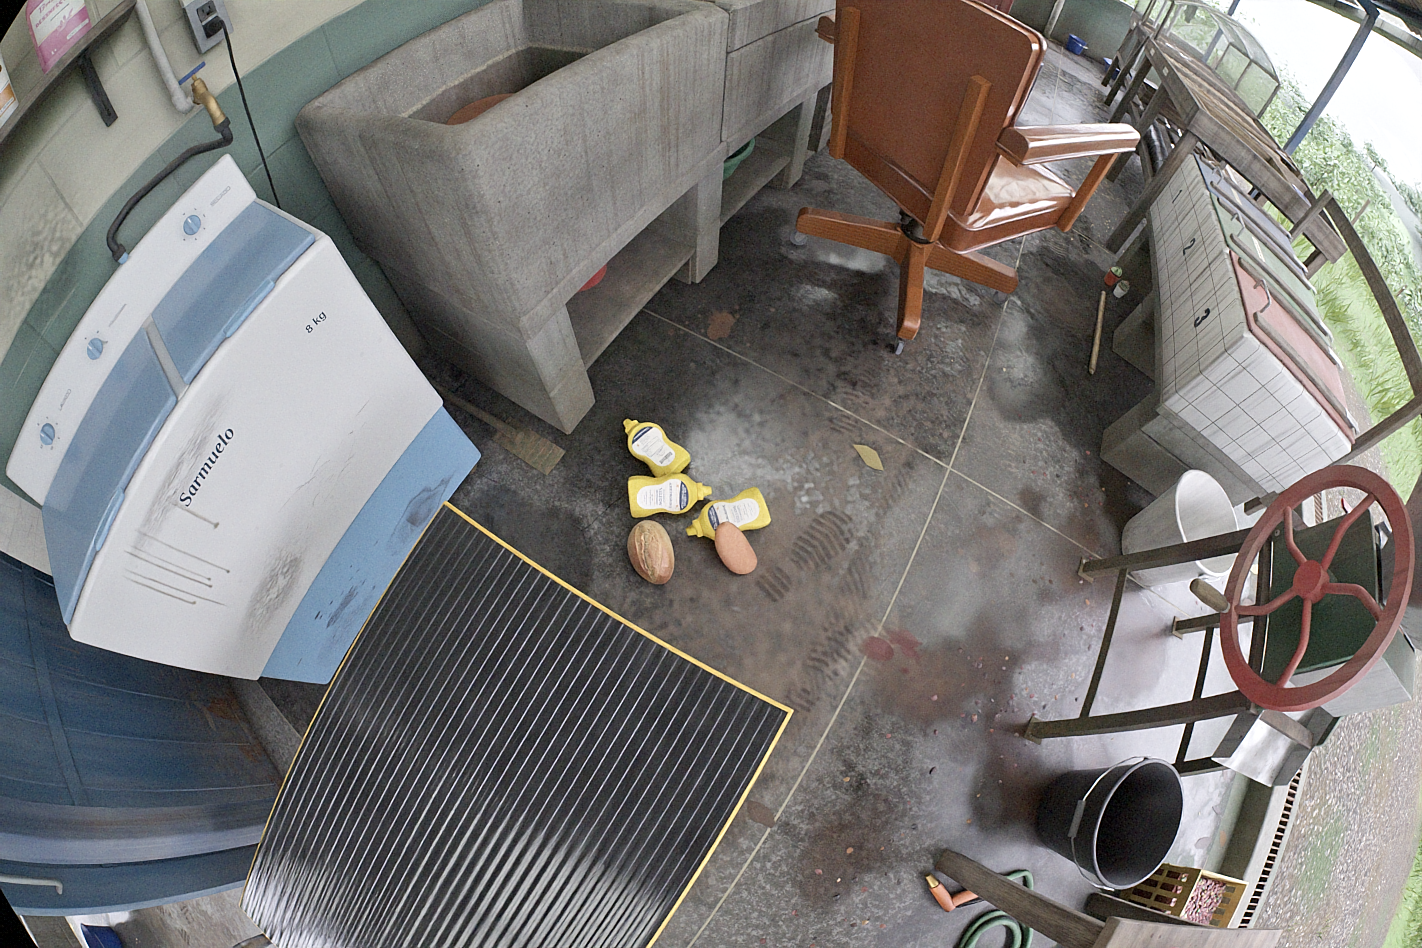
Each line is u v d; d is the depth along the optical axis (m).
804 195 1.764
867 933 0.834
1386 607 0.290
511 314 0.809
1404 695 0.277
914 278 1.398
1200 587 0.658
